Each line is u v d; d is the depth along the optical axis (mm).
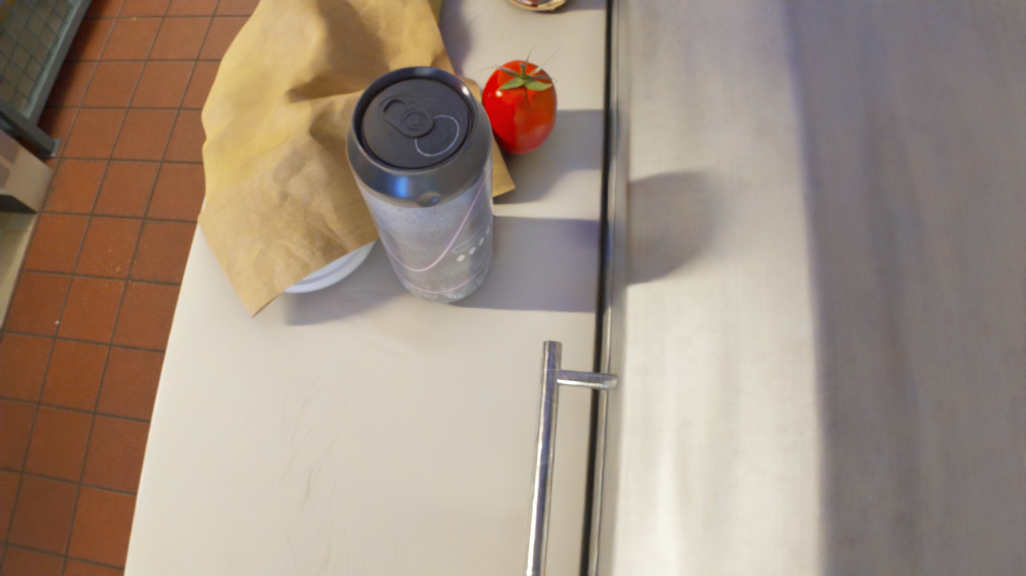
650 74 389
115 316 1329
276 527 365
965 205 309
